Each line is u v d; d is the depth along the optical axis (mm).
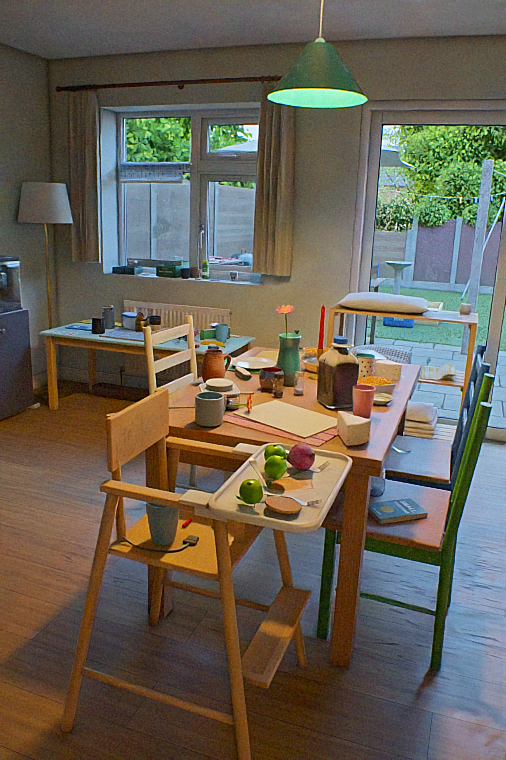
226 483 1447
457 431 2586
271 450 1533
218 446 1733
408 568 2480
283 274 4011
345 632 1876
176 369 4539
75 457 3462
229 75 3943
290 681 1848
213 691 1796
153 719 1684
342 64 1955
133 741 1607
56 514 2810
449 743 1631
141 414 1587
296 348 2295
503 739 1645
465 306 3523
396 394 2269
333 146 3829
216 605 2203
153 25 3480
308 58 1939
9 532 2634
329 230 3968
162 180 4454
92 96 4181
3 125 4048
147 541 1561
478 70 3442
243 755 1434
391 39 3559
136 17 3337
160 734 1634
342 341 2047
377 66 3624
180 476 3271
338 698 1785
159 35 3684
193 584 2323
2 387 3864
